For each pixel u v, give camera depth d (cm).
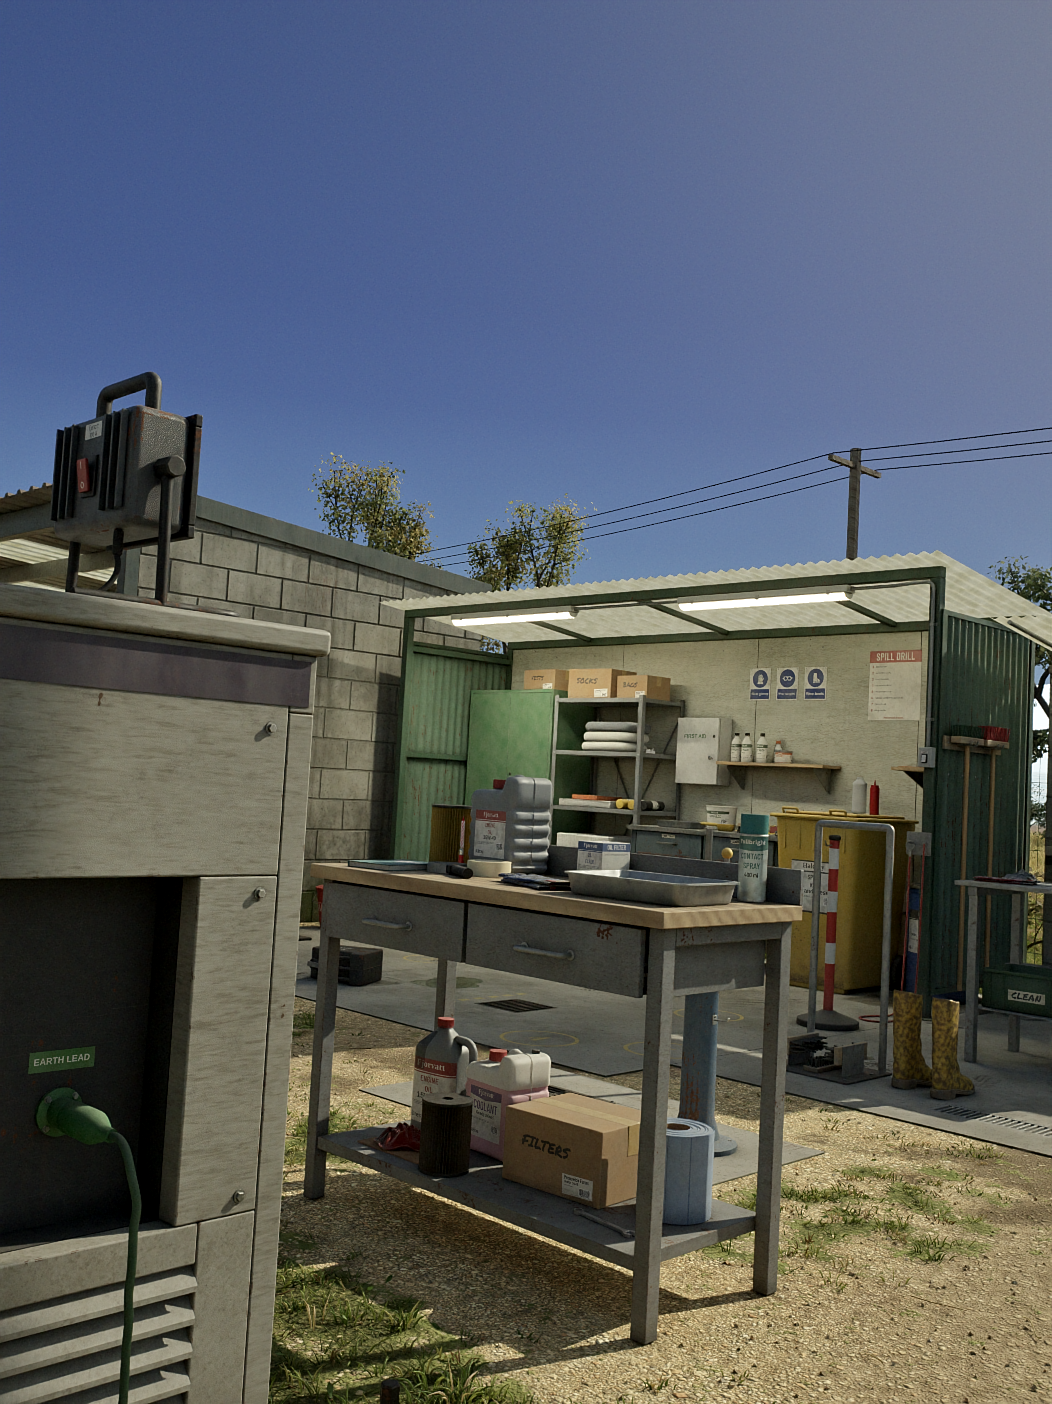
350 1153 335.0
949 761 704.6
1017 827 757.7
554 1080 495.9
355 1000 645.6
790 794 882.7
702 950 284.9
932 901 688.0
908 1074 513.7
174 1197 145.0
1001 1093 515.1
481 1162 329.5
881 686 841.7
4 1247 136.2
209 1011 147.9
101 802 139.0
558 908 287.3
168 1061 148.3
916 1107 483.4
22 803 133.0
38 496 949.8
